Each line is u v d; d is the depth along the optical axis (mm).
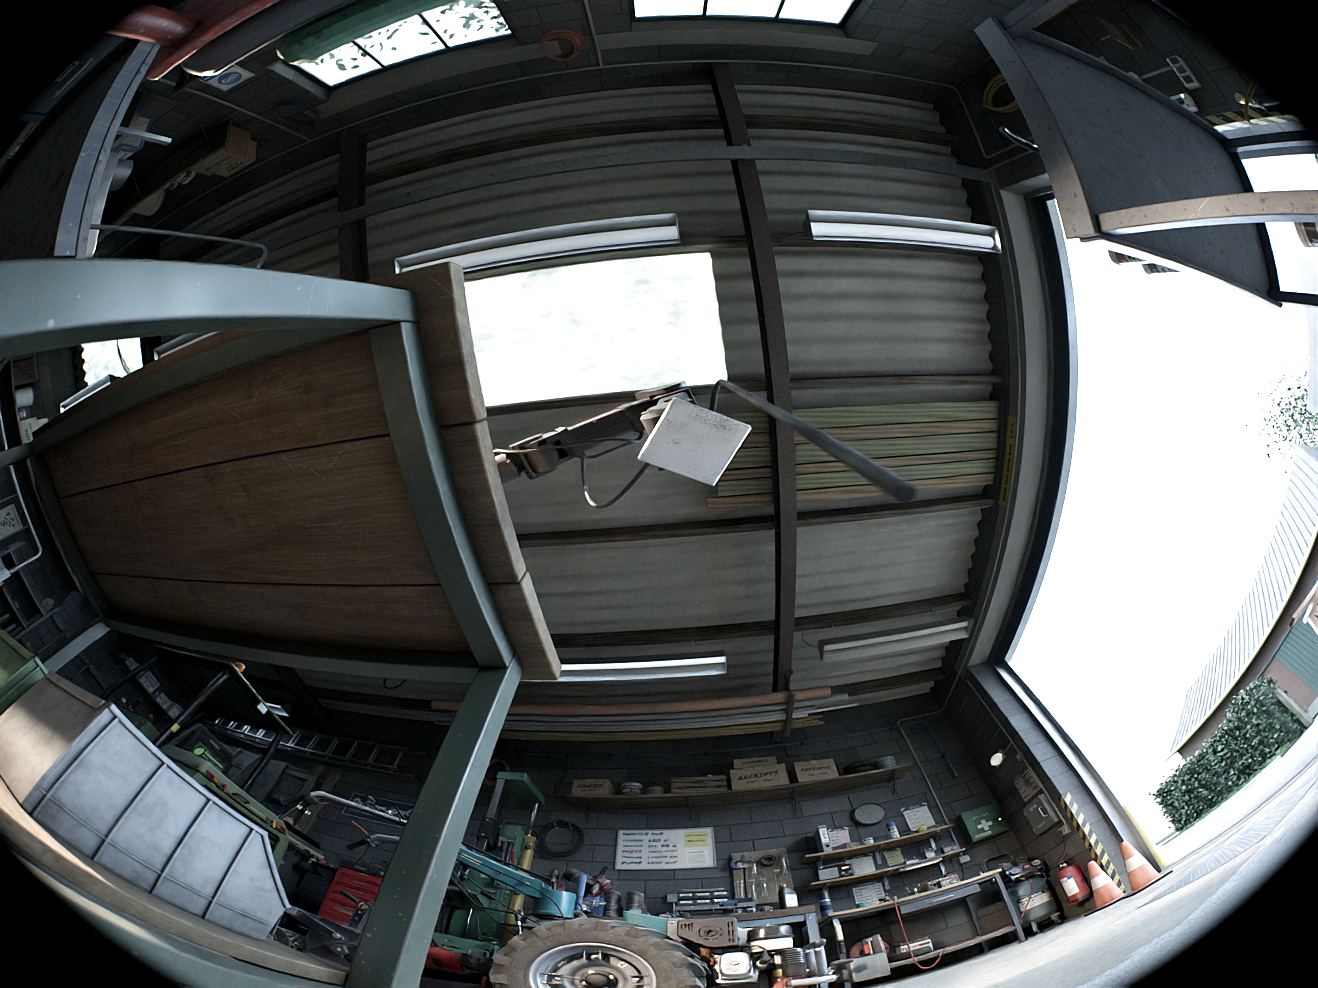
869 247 2597
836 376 3020
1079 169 317
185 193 1838
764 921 1504
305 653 568
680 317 2902
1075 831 1442
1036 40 218
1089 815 1477
